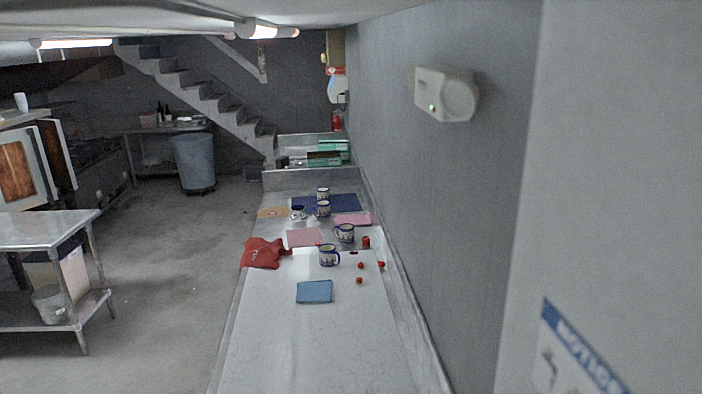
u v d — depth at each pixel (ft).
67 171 12.607
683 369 1.403
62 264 9.890
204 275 13.047
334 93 14.159
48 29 4.616
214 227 16.353
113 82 20.892
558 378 2.184
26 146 11.147
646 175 1.525
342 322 5.934
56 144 12.364
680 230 1.390
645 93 1.505
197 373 9.203
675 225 1.409
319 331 5.769
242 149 22.466
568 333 2.073
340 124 16.561
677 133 1.379
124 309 11.502
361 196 10.517
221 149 22.381
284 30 11.109
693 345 1.360
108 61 19.034
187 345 10.065
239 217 17.183
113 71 19.478
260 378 5.001
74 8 2.077
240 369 5.148
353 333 5.707
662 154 1.446
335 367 5.131
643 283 1.569
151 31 7.641
